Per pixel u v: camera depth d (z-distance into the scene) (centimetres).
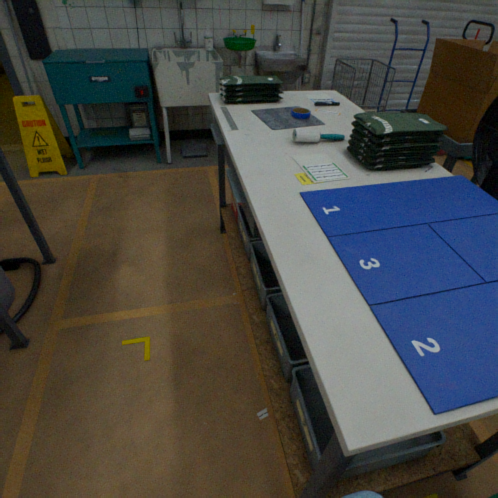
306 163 115.6
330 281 72.4
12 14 252.4
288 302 69.3
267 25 297.8
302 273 74.0
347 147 125.2
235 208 200.7
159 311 175.8
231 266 204.4
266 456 125.1
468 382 54.5
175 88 262.6
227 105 161.5
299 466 105.6
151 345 160.1
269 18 294.5
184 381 146.8
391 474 104.6
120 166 298.4
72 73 242.9
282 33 304.8
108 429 130.1
